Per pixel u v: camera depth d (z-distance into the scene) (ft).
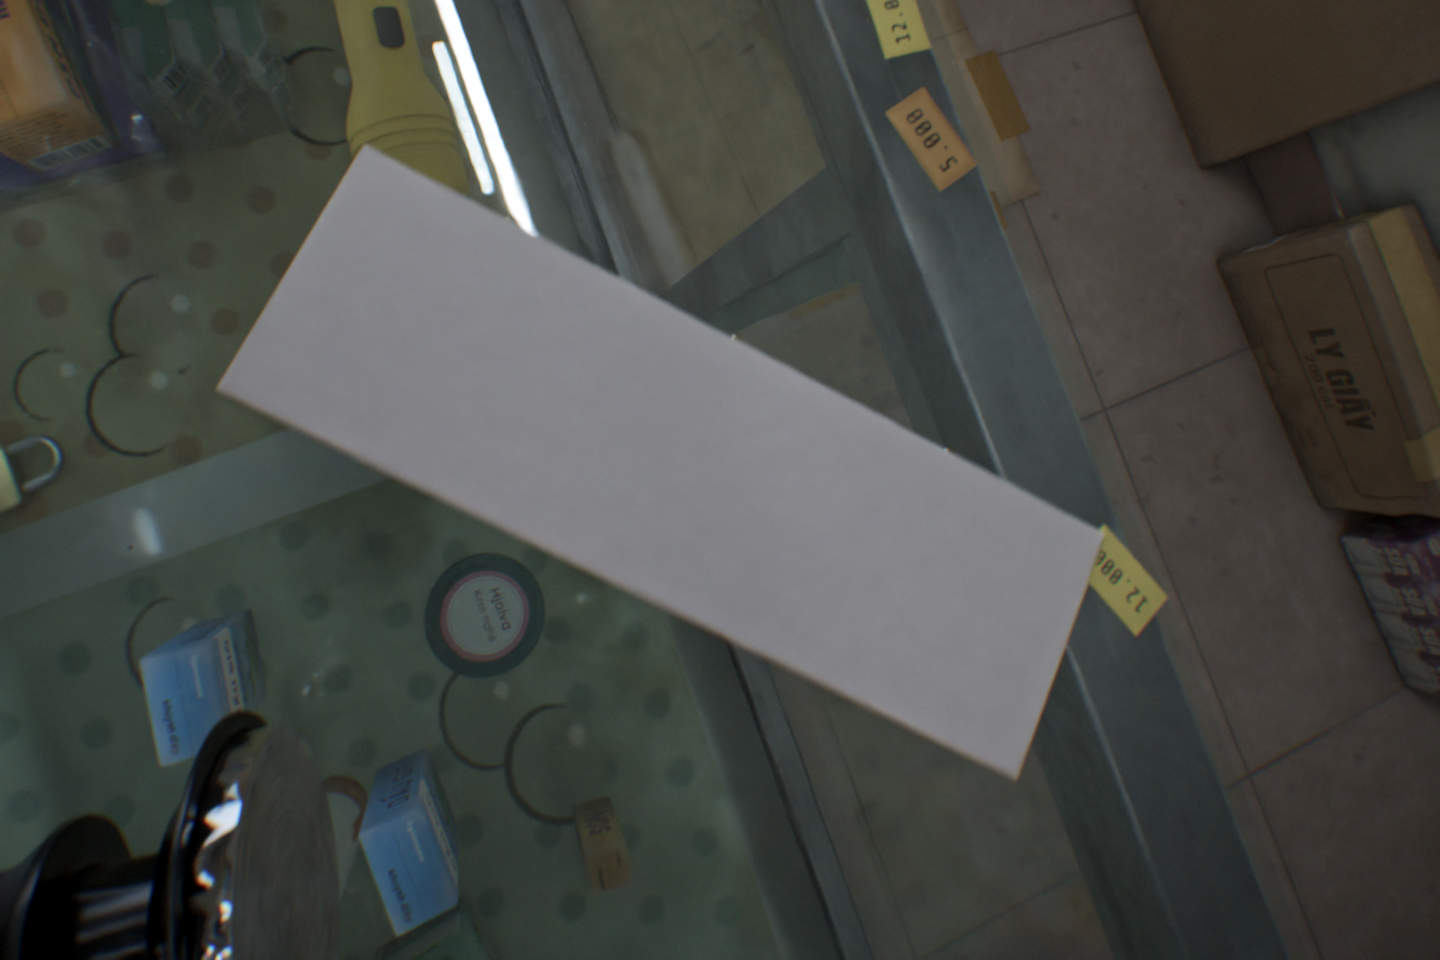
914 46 0.798
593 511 0.468
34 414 2.054
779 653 0.476
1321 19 3.629
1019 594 0.505
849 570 0.489
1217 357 4.264
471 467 0.460
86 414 2.073
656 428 0.480
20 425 2.045
